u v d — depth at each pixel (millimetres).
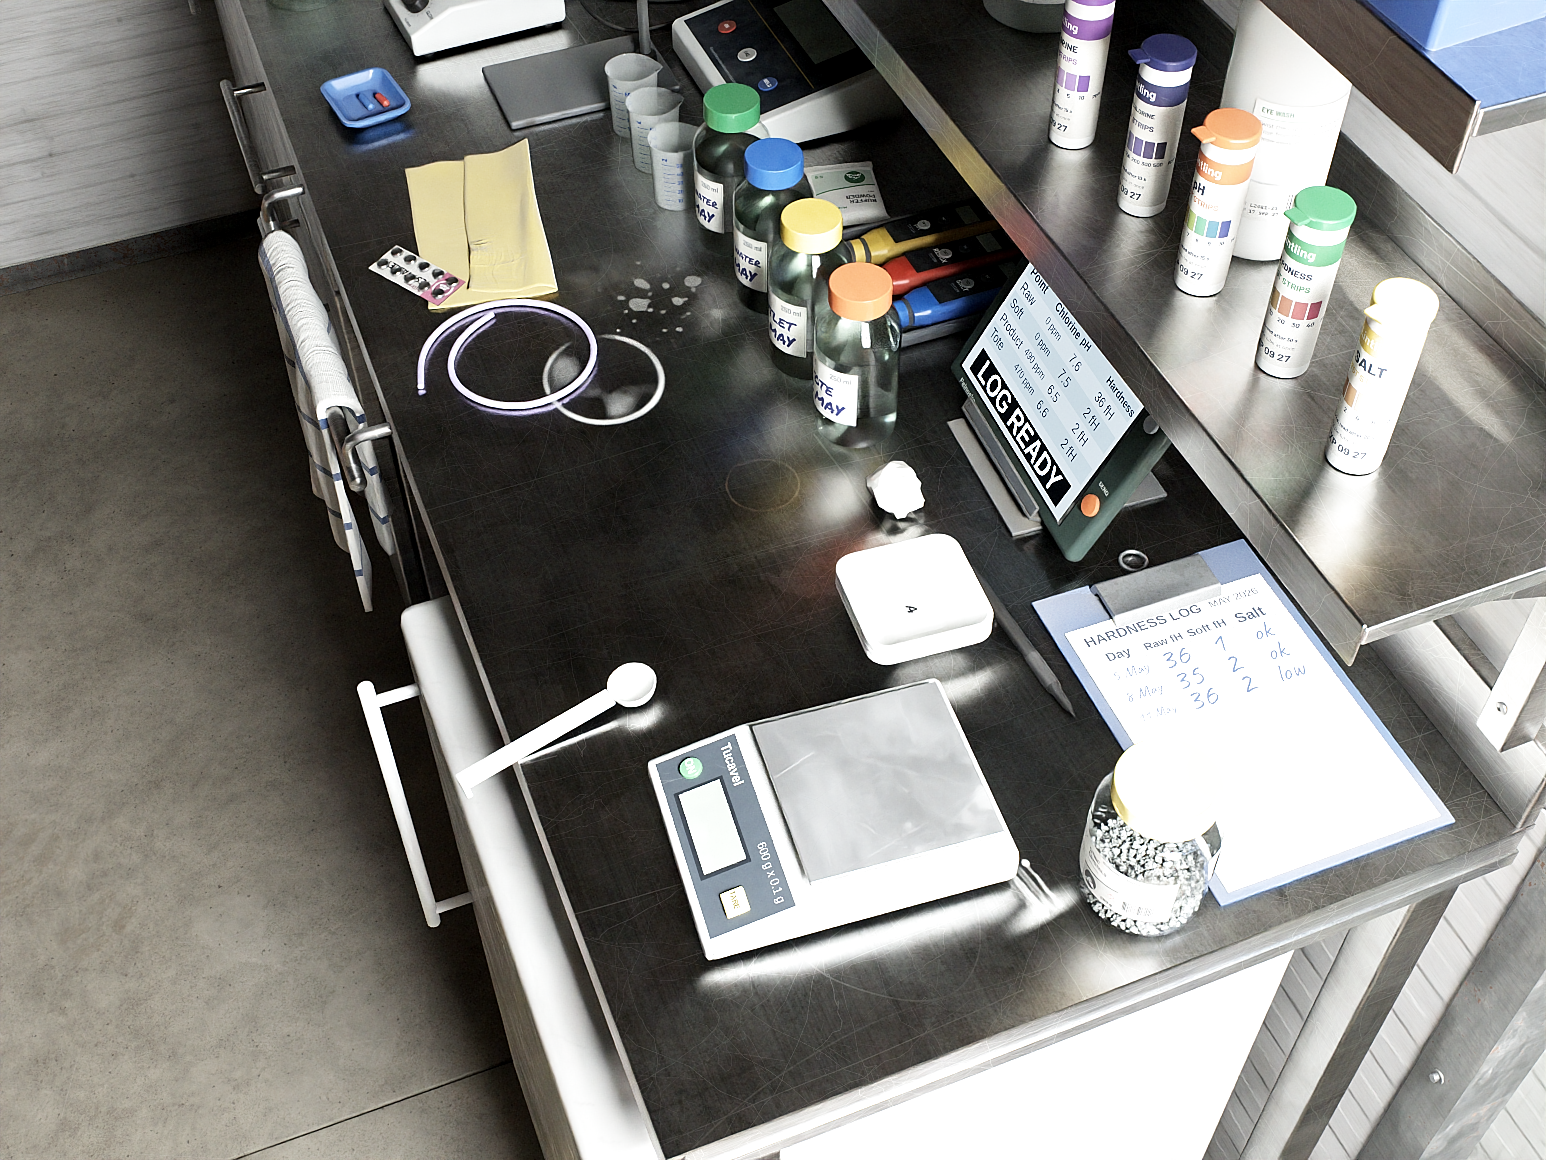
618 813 1064
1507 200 929
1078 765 1086
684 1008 977
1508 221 933
